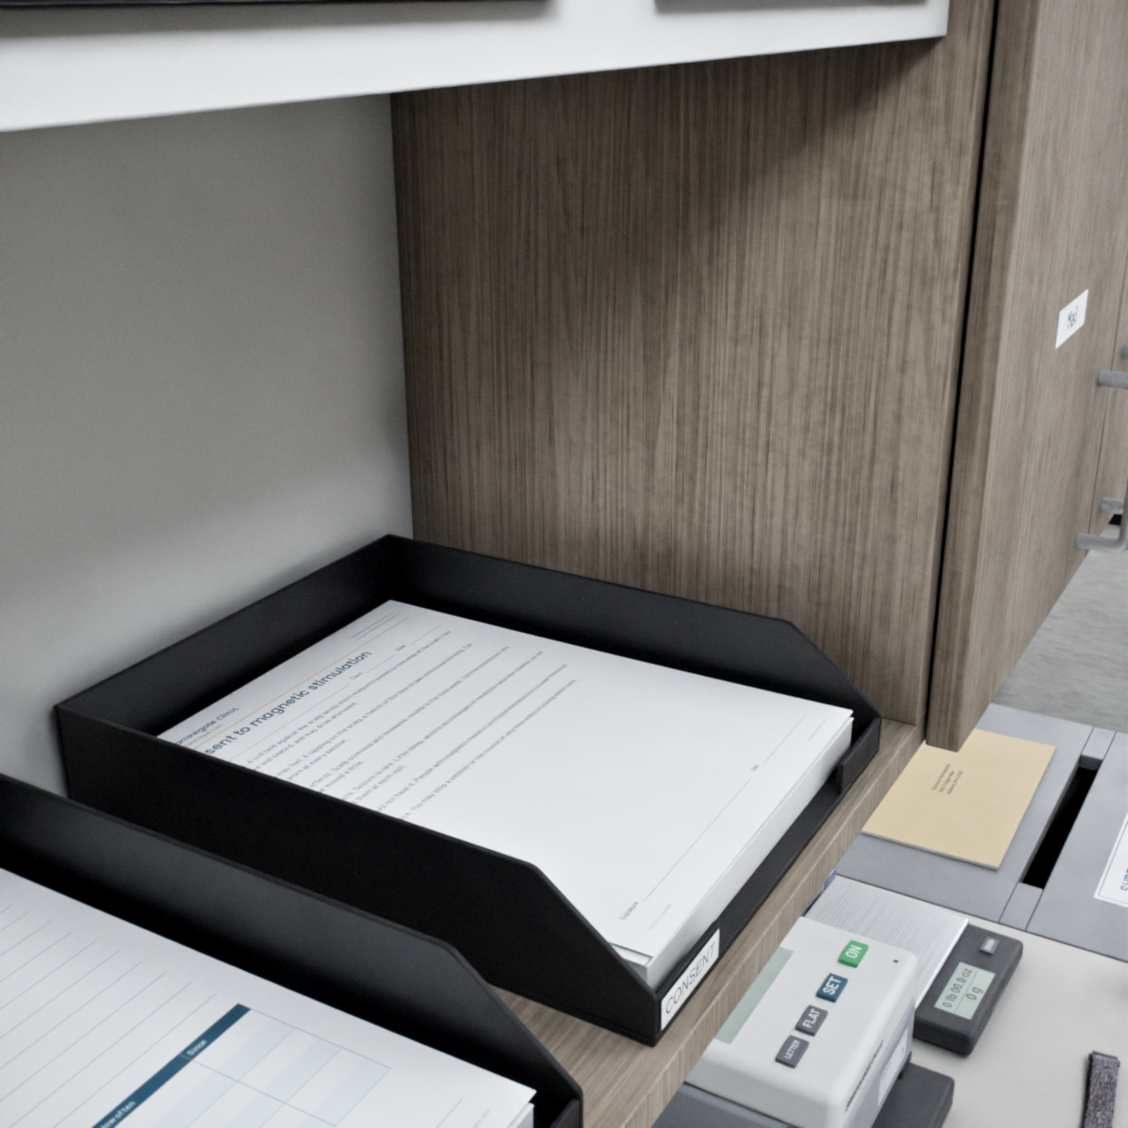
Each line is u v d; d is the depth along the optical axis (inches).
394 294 31.33
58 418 23.92
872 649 28.35
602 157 27.85
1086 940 56.95
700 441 28.81
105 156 23.77
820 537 28.13
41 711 24.77
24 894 21.75
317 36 10.57
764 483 28.37
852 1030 42.97
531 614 30.71
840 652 28.75
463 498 32.47
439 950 18.30
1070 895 59.78
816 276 26.40
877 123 24.90
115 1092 17.84
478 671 28.80
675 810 23.83
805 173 25.86
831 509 27.80
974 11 23.49
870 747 26.86
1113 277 34.09
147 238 24.89
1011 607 30.62
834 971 45.56
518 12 12.78
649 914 21.12
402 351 31.97
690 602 28.50
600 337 29.21
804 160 25.79
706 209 27.09
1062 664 97.44
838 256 26.05
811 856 24.19
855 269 25.97
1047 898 59.60
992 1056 50.26
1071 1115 47.60
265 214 27.34
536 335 30.00
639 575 30.66
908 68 24.33
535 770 25.13
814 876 24.05
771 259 26.74
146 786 23.90
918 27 22.46
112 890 21.71
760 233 26.69
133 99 9.18
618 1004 19.88
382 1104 17.58
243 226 26.89
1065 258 28.82
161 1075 18.11
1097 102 28.74
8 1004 19.41
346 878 22.01
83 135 23.30
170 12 9.31
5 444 23.09
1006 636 30.73
